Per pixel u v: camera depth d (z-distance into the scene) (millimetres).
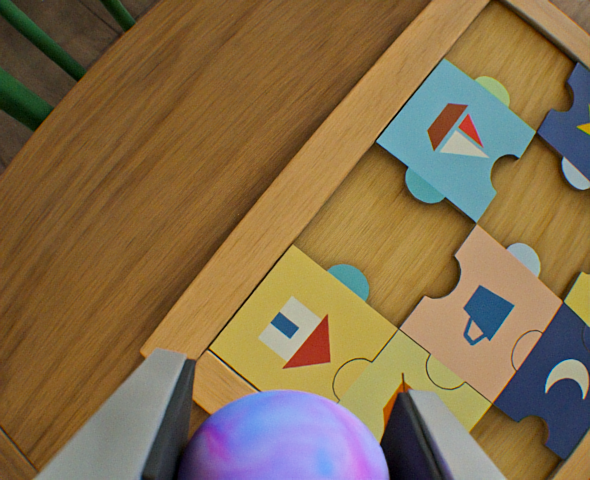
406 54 250
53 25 1102
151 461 51
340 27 266
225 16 270
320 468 58
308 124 260
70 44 1090
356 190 250
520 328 232
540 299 233
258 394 73
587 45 247
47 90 1078
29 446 248
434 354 233
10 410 251
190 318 240
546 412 226
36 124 363
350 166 245
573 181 239
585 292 232
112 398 59
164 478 56
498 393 229
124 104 267
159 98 266
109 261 258
